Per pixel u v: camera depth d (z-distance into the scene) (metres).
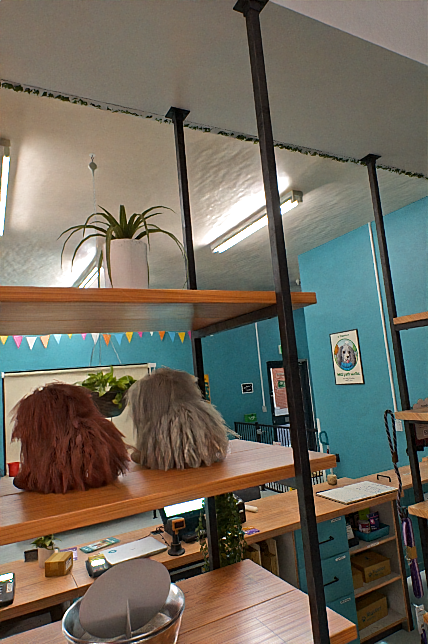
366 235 4.722
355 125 1.640
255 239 4.916
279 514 2.773
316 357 5.471
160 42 1.157
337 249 5.114
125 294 0.807
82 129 2.551
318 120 1.585
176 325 1.197
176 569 2.226
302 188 3.653
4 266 5.086
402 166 2.020
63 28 1.084
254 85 1.029
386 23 1.274
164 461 0.984
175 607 0.996
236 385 7.766
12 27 1.068
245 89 1.377
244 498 5.381
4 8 1.014
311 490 0.902
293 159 3.139
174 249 5.018
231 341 7.862
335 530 2.780
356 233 4.848
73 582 2.055
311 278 5.530
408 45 1.310
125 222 1.041
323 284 5.335
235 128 1.589
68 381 6.492
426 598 3.352
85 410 0.895
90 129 2.558
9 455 5.969
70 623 0.940
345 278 5.008
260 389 7.991
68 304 0.776
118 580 0.906
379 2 1.274
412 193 3.977
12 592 1.933
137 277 1.026
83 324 1.027
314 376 5.511
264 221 4.362
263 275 6.746
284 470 0.910
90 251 4.817
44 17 1.048
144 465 1.055
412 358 4.237
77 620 0.967
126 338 6.953
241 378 7.838
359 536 3.016
